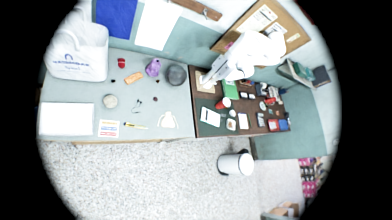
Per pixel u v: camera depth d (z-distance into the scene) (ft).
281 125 5.238
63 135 1.931
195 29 2.602
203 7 2.098
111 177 4.141
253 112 4.515
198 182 5.559
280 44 2.186
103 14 1.861
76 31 1.765
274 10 2.152
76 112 2.056
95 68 2.041
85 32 1.825
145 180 4.620
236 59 1.901
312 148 4.978
